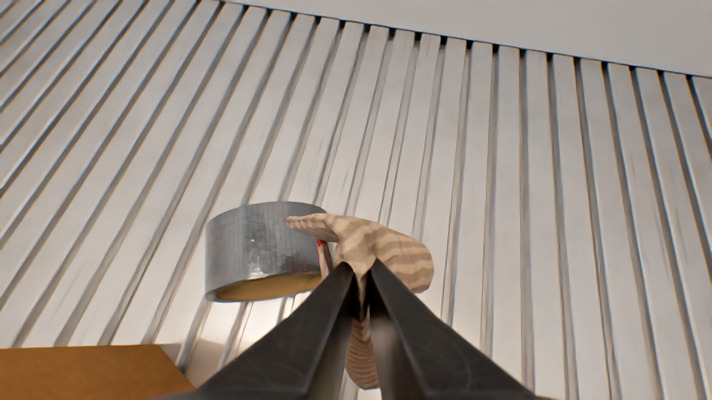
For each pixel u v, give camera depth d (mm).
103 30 403
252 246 193
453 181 322
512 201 313
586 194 318
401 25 409
